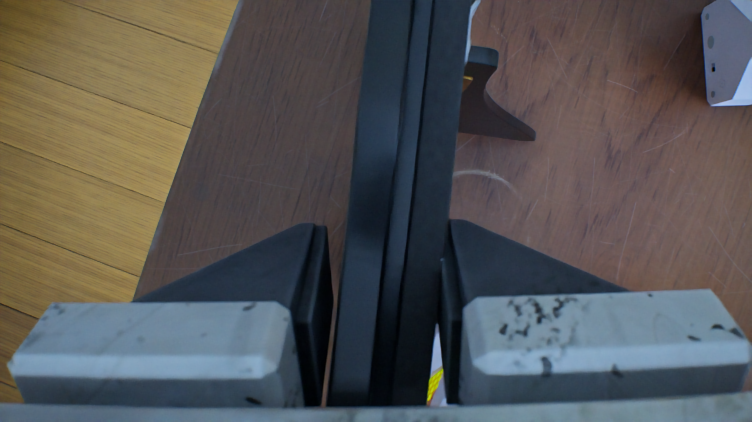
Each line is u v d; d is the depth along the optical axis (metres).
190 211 0.312
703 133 0.319
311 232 0.094
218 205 0.313
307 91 0.313
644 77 0.318
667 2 0.318
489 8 0.315
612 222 0.318
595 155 0.318
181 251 0.313
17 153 1.047
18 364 0.060
